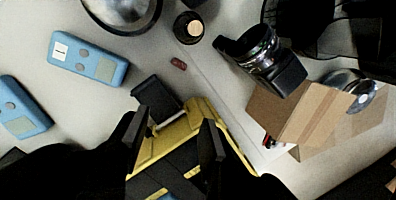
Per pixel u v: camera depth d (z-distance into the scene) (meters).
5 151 0.270
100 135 0.294
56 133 0.276
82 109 0.267
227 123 0.342
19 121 0.232
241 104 0.329
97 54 0.217
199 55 0.270
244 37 0.169
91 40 0.229
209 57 0.275
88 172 0.052
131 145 0.071
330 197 2.035
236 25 0.261
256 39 0.157
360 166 1.987
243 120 0.348
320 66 0.329
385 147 1.927
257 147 0.392
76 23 0.217
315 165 1.782
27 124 0.236
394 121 1.742
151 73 0.266
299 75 0.156
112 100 0.271
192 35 0.159
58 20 0.212
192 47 0.262
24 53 0.219
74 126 0.277
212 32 0.258
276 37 0.144
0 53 0.214
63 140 0.283
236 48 0.170
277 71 0.147
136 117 0.087
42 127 0.244
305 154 0.802
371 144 1.831
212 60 0.278
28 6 0.200
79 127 0.279
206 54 0.271
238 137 0.366
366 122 0.793
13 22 0.203
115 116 0.285
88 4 0.161
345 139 0.816
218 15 0.249
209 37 0.261
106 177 0.052
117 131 0.079
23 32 0.210
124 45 0.240
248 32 0.167
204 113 0.238
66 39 0.203
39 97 0.246
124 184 0.051
